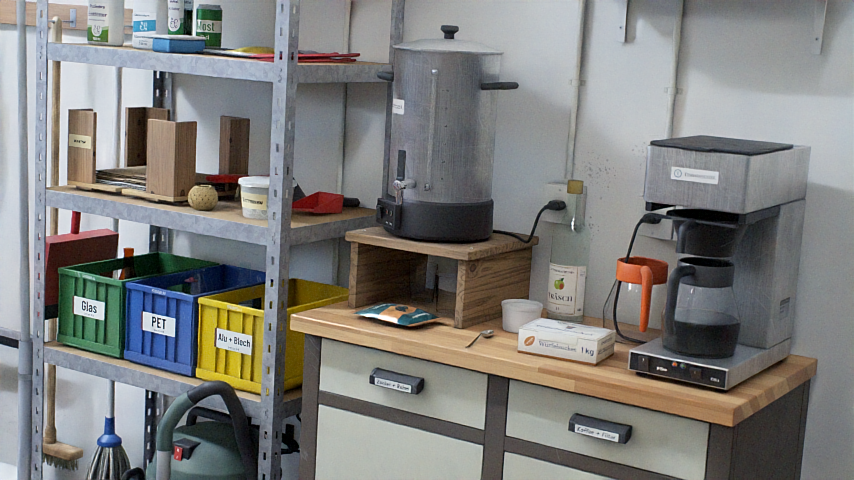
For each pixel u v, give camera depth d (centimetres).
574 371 260.5
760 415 258.6
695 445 250.8
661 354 257.0
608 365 266.6
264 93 355.0
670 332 253.4
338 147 341.9
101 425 401.7
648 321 277.9
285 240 301.1
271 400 305.5
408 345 278.4
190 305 321.6
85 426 405.5
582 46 304.3
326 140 345.7
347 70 311.8
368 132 338.4
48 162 401.9
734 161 244.0
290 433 345.3
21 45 334.8
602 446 261.3
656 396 249.6
